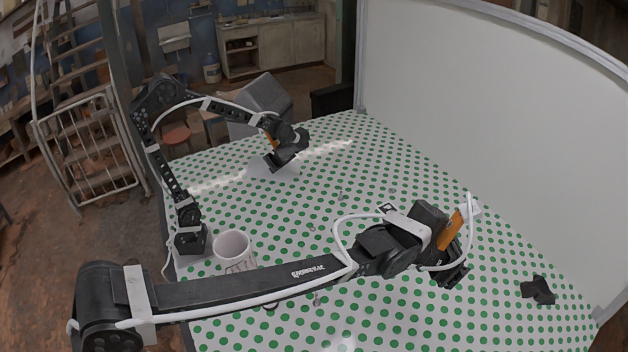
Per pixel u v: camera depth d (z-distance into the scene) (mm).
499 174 979
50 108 3162
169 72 2693
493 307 732
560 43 588
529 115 788
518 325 666
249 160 1282
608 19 2130
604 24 2256
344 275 375
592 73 521
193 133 3034
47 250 1698
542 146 773
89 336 166
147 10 3294
